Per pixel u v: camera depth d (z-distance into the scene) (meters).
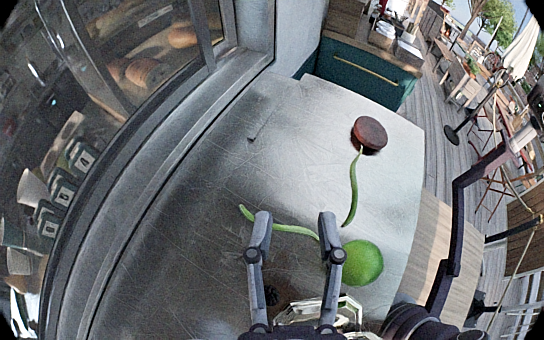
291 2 0.328
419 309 0.197
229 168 0.292
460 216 0.243
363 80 0.720
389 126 0.302
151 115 0.196
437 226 0.372
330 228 0.126
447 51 1.916
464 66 1.417
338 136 0.288
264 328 0.074
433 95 1.857
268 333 0.069
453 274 0.195
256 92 0.368
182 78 0.231
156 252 0.230
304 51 0.583
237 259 0.209
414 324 0.164
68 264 0.118
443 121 1.637
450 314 0.247
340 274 0.099
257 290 0.094
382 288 0.187
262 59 0.286
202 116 0.226
